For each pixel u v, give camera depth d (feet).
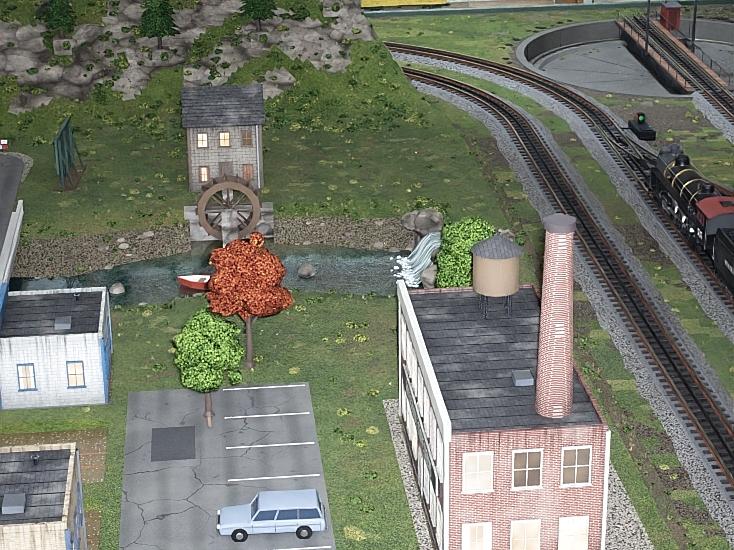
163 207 8.658
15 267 8.229
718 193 8.780
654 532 5.622
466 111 10.353
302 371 6.818
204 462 6.106
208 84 10.324
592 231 8.319
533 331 5.908
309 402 6.546
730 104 10.235
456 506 5.265
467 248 6.839
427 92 10.734
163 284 8.070
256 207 8.463
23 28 10.096
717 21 12.359
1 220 8.496
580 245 8.147
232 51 10.405
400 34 12.138
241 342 7.089
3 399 6.526
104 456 6.261
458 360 5.695
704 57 12.043
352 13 10.588
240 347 6.307
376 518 5.731
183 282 8.044
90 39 10.286
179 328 7.231
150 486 5.948
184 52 10.442
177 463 6.102
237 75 10.337
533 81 10.857
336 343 7.067
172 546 5.572
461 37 12.053
